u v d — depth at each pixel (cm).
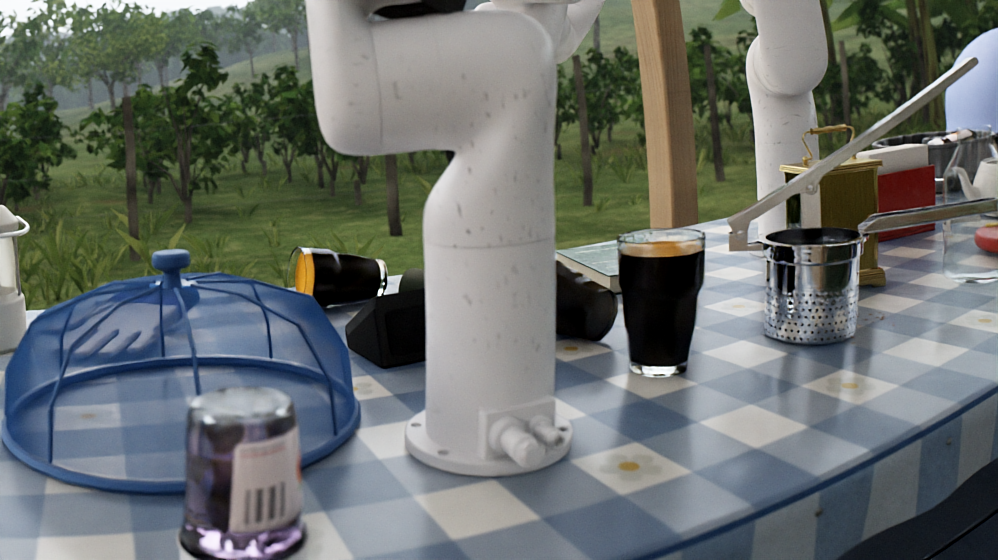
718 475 32.0
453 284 44.8
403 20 48.2
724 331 53.8
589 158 598.5
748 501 28.3
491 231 42.9
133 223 621.3
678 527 28.7
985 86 110.2
